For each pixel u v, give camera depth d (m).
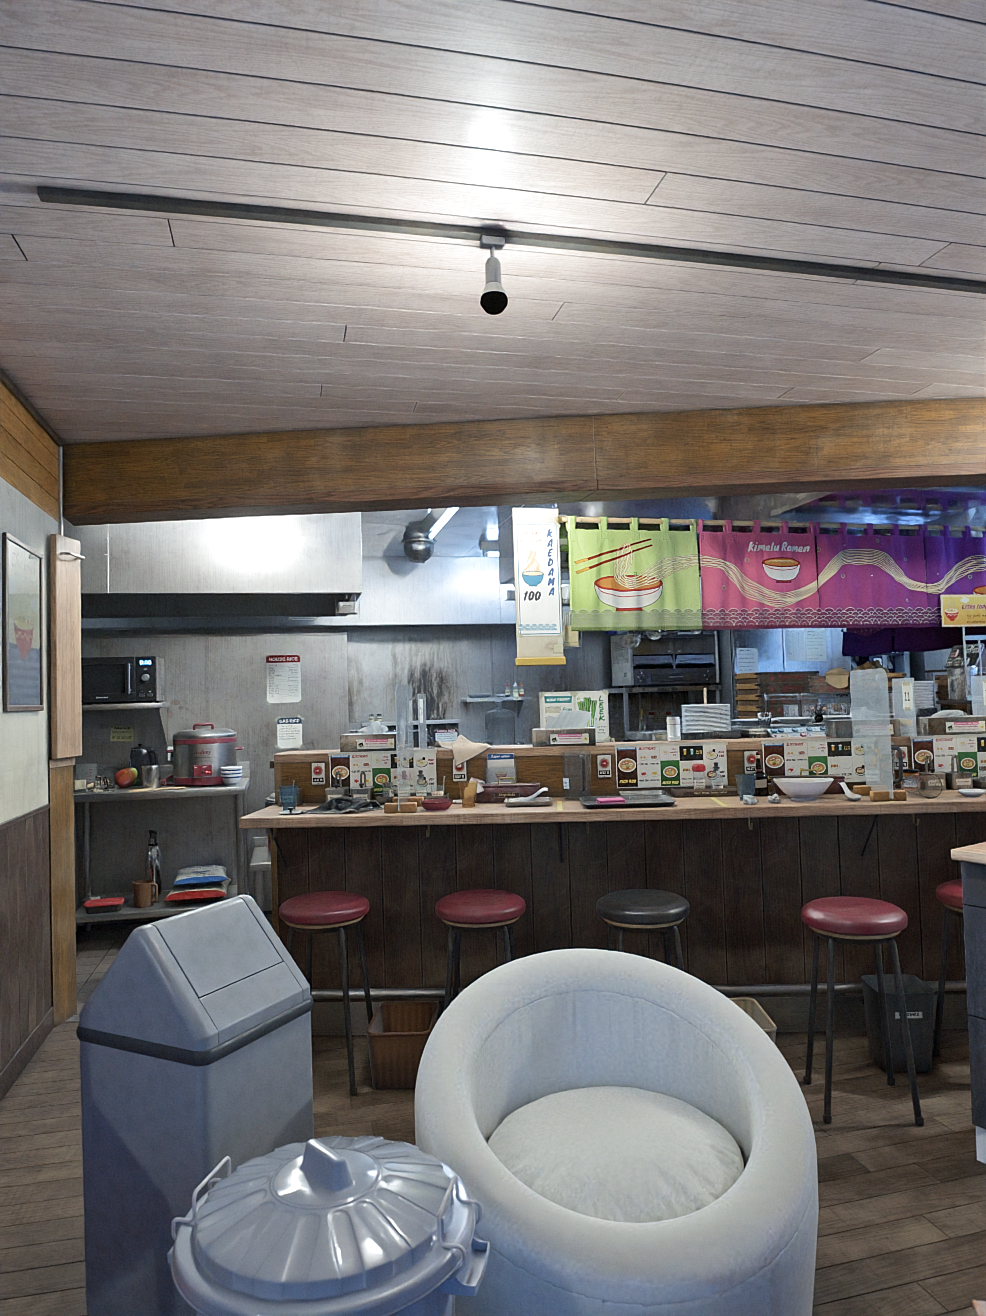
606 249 2.271
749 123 1.802
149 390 3.229
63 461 3.830
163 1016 1.709
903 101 1.741
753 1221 1.486
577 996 2.094
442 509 5.170
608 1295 1.392
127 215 2.071
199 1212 1.288
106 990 1.781
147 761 5.022
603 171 1.959
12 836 3.051
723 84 1.682
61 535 3.608
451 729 7.919
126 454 3.813
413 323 2.732
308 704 5.446
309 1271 1.142
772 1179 1.562
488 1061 1.939
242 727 5.344
